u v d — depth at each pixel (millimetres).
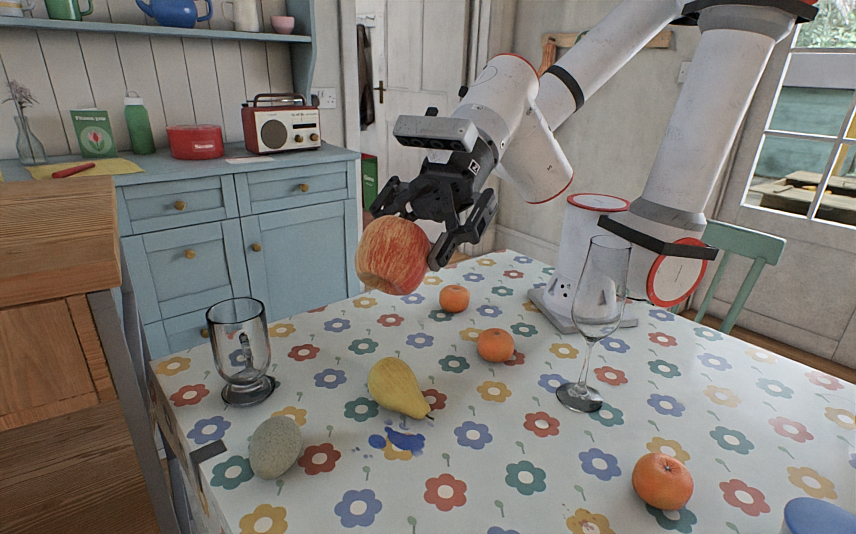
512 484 552
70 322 537
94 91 1568
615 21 702
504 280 1074
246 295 1704
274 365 751
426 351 801
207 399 672
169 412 683
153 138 1723
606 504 531
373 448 597
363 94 3982
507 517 512
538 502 530
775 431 648
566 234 867
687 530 504
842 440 636
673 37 2107
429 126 481
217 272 1612
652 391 720
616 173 2474
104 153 1552
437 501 527
